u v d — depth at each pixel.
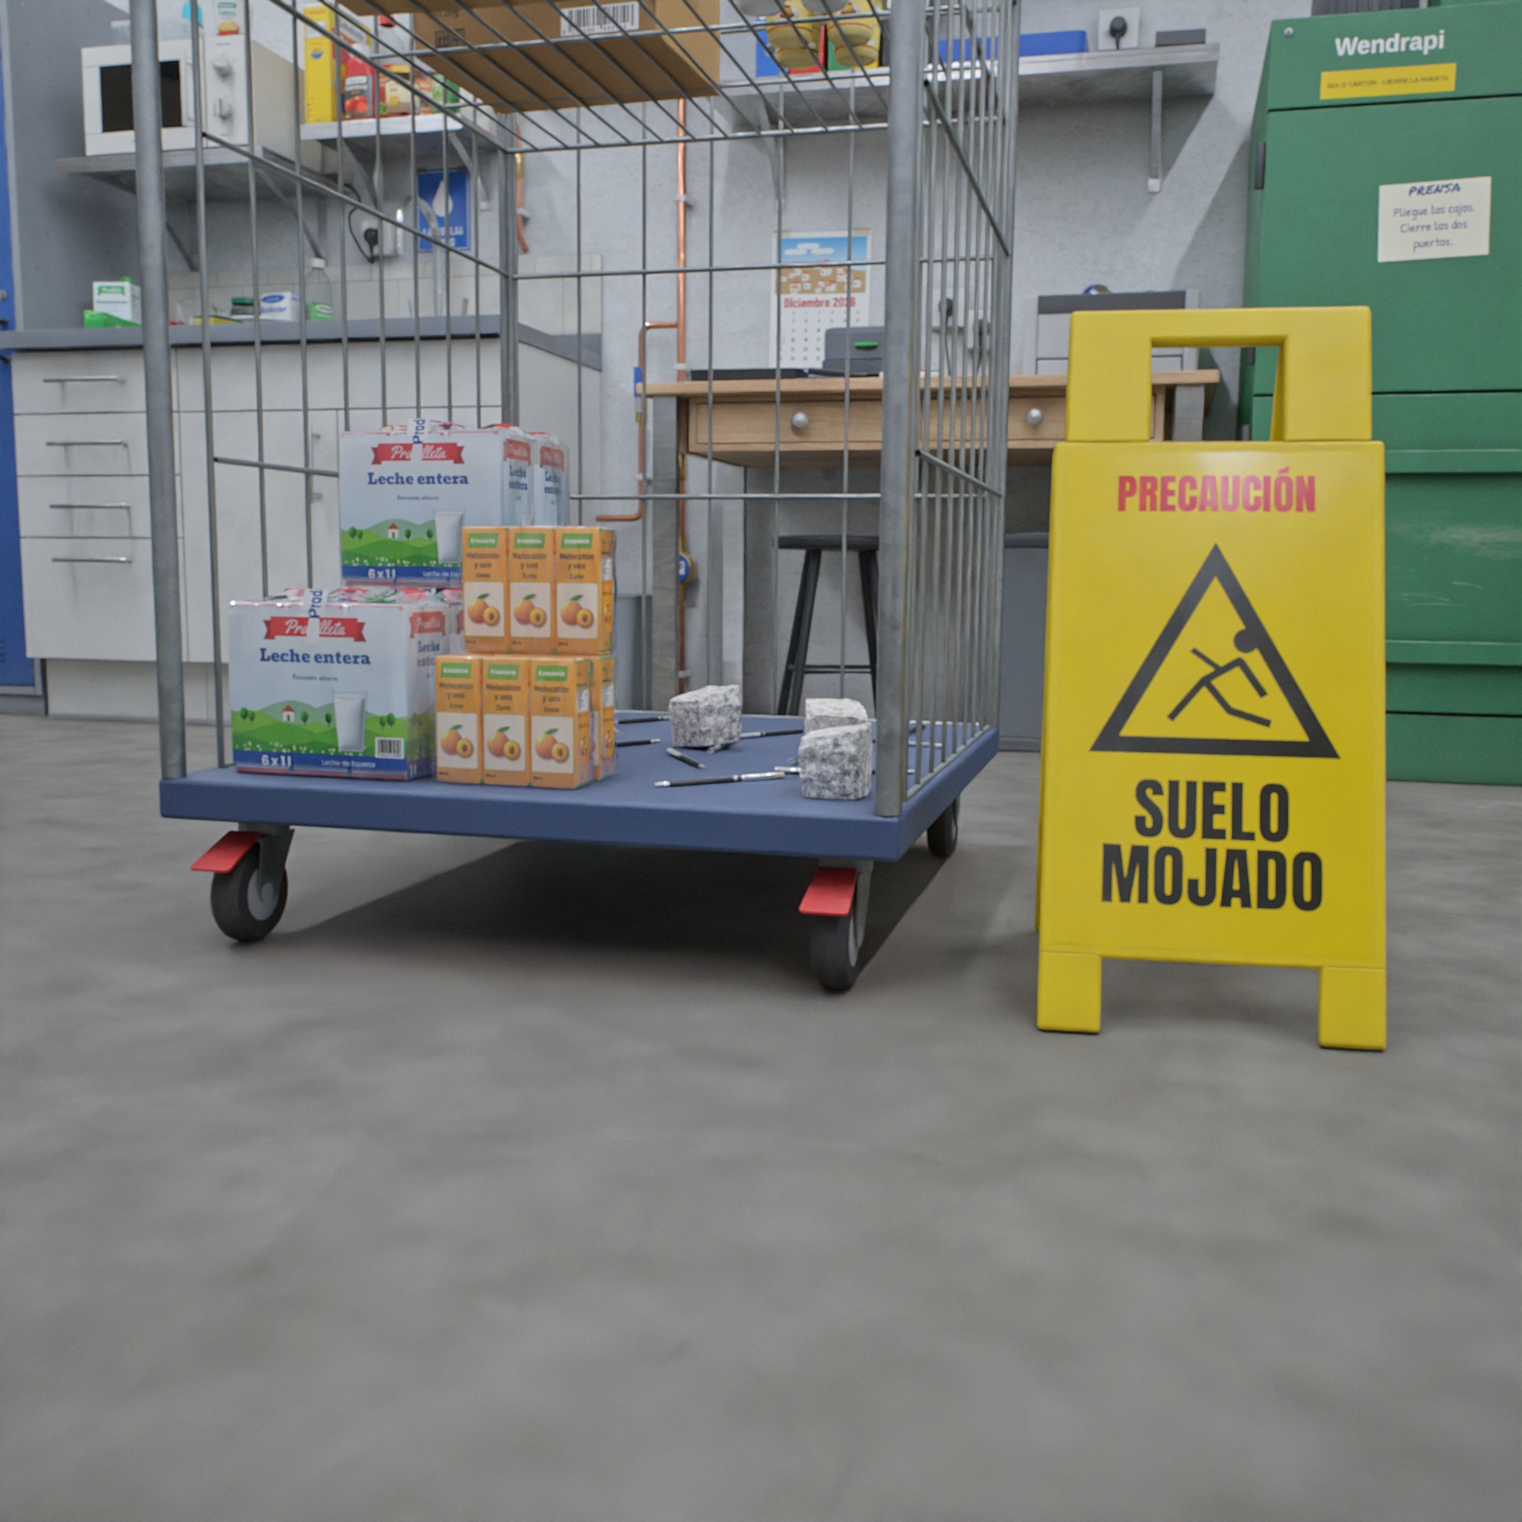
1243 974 1.396
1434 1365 0.704
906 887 1.767
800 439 3.013
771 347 3.570
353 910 1.615
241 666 1.443
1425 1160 0.953
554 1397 0.668
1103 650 1.247
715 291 3.590
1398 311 2.654
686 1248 0.817
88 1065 1.105
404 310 3.792
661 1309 0.749
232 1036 1.178
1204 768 1.219
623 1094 1.057
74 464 3.451
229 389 3.326
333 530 3.304
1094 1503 0.596
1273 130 2.670
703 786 1.407
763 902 1.679
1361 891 1.185
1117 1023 1.238
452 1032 1.194
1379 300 2.660
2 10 3.479
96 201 3.792
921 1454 0.628
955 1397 0.672
